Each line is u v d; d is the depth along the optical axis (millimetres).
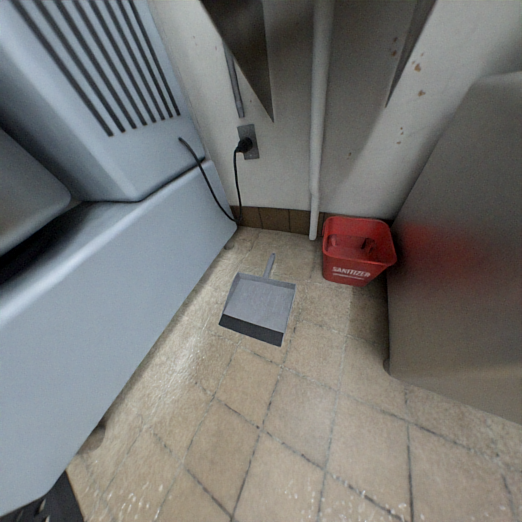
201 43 362
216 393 407
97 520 279
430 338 224
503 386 142
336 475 271
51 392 256
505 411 195
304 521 242
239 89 414
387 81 297
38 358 235
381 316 450
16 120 287
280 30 300
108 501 296
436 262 250
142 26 268
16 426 221
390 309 378
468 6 202
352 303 497
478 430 264
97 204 479
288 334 478
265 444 322
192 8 318
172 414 389
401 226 416
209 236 594
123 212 353
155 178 378
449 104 282
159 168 380
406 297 319
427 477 244
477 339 156
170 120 371
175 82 355
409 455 267
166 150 384
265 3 278
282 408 360
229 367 446
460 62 241
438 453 259
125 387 454
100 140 265
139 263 373
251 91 408
